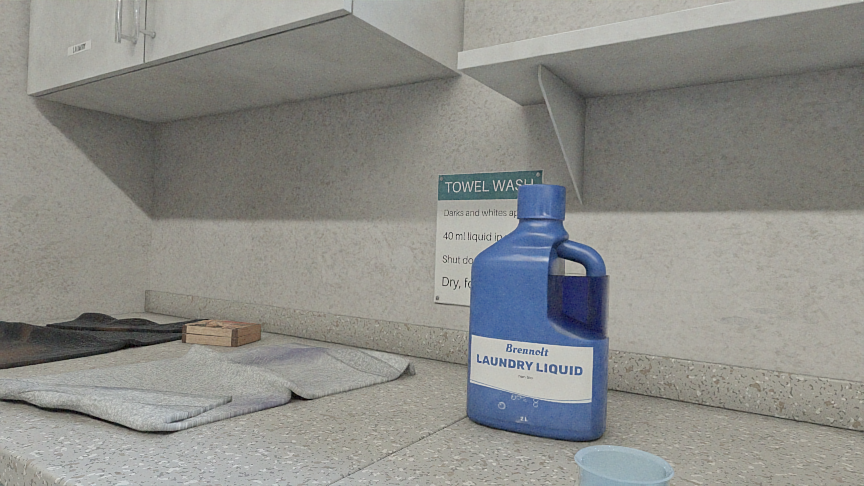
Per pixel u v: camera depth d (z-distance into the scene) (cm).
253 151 132.3
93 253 142.2
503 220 95.6
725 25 58.4
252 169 132.4
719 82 77.7
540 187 63.7
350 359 90.1
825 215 71.2
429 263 104.2
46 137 132.6
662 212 82.0
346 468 51.5
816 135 72.0
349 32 82.2
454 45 98.4
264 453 54.4
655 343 82.1
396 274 108.3
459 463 53.6
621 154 85.4
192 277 144.2
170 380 79.1
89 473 48.5
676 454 57.9
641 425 67.2
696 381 77.5
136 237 151.5
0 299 125.7
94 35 110.8
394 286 108.5
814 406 70.1
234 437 58.5
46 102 132.4
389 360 87.8
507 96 88.6
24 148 128.9
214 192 140.1
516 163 95.0
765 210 74.9
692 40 62.8
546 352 61.2
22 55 128.1
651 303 82.5
